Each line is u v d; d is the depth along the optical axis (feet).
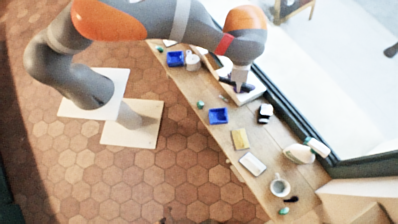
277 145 3.137
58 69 2.461
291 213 2.781
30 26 7.294
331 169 2.813
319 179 2.922
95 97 3.376
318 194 2.800
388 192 1.601
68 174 5.206
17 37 7.127
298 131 3.089
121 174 5.153
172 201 4.873
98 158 5.327
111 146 5.428
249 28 1.828
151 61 6.329
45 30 2.112
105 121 5.692
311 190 2.875
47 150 5.476
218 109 3.284
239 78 2.601
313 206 2.794
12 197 4.965
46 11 7.521
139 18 1.607
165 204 4.860
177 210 4.791
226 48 1.831
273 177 2.973
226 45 1.813
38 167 5.303
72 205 4.917
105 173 5.179
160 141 5.414
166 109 5.730
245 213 4.694
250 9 1.831
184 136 5.430
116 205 4.886
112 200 4.933
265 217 4.637
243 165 3.023
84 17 1.492
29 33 7.144
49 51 2.333
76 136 5.574
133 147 5.391
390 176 1.853
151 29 1.708
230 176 5.021
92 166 5.257
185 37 1.841
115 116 3.481
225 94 3.486
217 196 4.863
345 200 2.215
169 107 5.758
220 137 3.225
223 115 3.344
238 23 1.841
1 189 4.638
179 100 5.809
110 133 5.517
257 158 3.083
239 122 3.298
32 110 5.949
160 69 6.218
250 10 1.828
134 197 4.940
